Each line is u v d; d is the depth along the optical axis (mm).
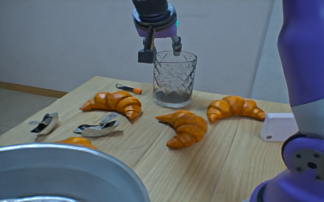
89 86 929
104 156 414
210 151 664
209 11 1832
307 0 290
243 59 1929
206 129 693
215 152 662
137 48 2093
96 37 2136
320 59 293
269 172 610
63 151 432
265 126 686
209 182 579
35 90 2549
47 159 437
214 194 553
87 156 425
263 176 599
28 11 2178
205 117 790
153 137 704
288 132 693
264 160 643
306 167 338
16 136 689
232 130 740
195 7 1843
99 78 983
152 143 683
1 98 2494
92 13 2049
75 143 605
